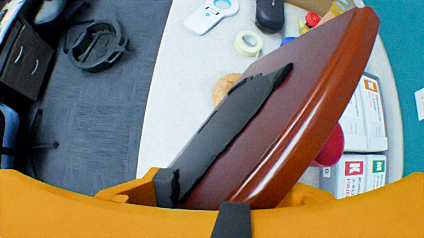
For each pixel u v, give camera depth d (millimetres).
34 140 1026
